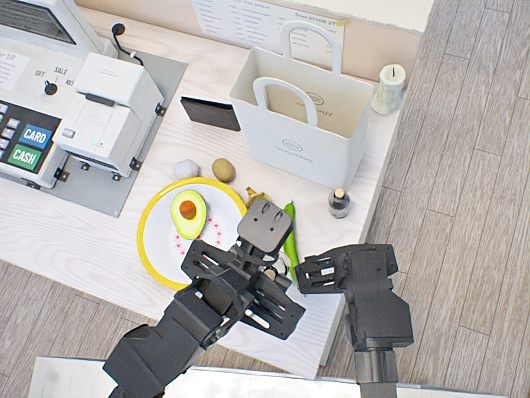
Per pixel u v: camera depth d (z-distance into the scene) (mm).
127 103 970
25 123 1055
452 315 1779
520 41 2072
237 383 980
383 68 943
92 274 1003
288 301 556
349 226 975
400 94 1048
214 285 508
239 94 848
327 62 1061
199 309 476
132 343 482
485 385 1700
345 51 1005
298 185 1012
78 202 1051
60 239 1034
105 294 988
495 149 1945
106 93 973
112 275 998
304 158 913
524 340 1729
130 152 1031
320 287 736
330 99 880
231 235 980
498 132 1964
